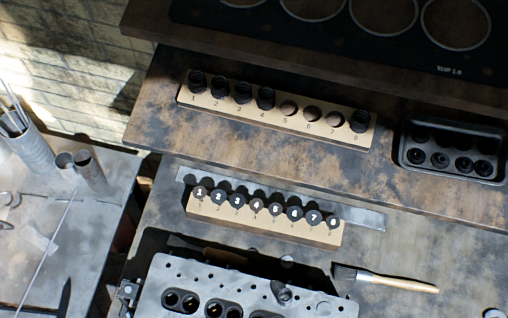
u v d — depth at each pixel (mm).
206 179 1462
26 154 1447
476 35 744
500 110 707
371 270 1387
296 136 1046
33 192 1536
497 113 714
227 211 1378
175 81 1085
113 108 1459
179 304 1221
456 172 1020
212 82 1029
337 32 741
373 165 1027
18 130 1471
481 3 760
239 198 1342
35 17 1178
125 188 1543
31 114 1616
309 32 741
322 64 726
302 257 1397
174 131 1047
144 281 1268
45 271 1459
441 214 995
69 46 1246
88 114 1526
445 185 1014
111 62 1263
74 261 1469
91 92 1411
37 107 1565
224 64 1100
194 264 1244
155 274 1235
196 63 1100
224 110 1041
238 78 1089
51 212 1516
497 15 754
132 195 1672
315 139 1040
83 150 1410
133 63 1244
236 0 760
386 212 1441
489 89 715
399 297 1364
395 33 741
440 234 1422
